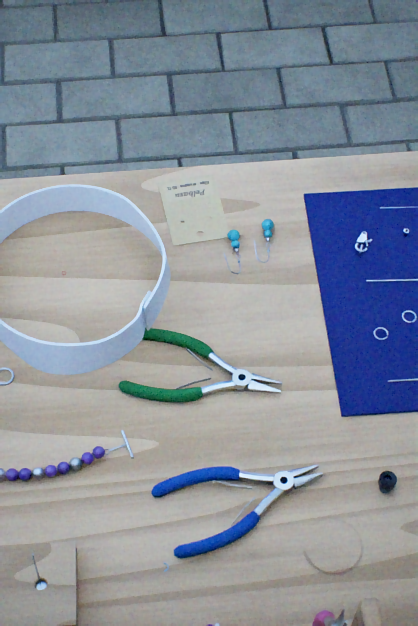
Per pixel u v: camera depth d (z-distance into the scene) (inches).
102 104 82.89
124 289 38.42
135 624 32.30
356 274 38.81
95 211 39.93
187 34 87.21
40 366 36.25
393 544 33.75
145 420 35.78
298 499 34.46
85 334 37.43
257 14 88.26
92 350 35.64
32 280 38.53
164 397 35.88
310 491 34.61
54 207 39.76
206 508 34.24
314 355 37.19
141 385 36.08
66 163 79.95
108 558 33.33
